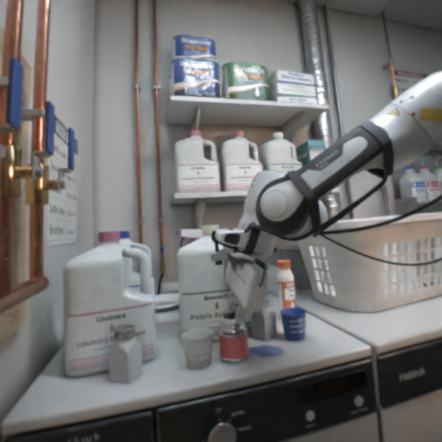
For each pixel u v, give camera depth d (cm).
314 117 146.9
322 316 83.0
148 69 143.8
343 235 82.8
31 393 50.1
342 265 84.5
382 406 60.1
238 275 62.4
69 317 56.3
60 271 79.6
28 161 61.3
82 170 109.5
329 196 151.4
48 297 69.7
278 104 129.3
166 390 49.6
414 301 87.8
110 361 53.5
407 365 62.7
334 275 88.1
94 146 131.9
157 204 136.3
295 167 132.7
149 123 140.3
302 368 56.3
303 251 102.1
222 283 71.7
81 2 111.4
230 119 142.1
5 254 37.5
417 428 61.8
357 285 82.7
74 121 99.6
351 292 83.9
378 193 172.2
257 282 53.3
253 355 61.2
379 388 60.8
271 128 158.2
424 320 72.7
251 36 162.8
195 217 139.5
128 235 90.9
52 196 74.7
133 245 91.1
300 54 170.3
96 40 138.6
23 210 53.9
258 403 52.7
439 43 206.6
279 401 53.8
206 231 77.1
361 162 45.7
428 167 172.1
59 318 76.7
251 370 54.7
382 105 182.5
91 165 126.1
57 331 74.6
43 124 51.6
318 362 57.3
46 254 69.8
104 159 132.4
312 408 55.4
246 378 53.1
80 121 108.2
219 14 159.1
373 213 169.2
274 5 170.2
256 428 52.0
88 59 123.9
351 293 83.9
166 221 136.3
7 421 42.4
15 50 41.2
